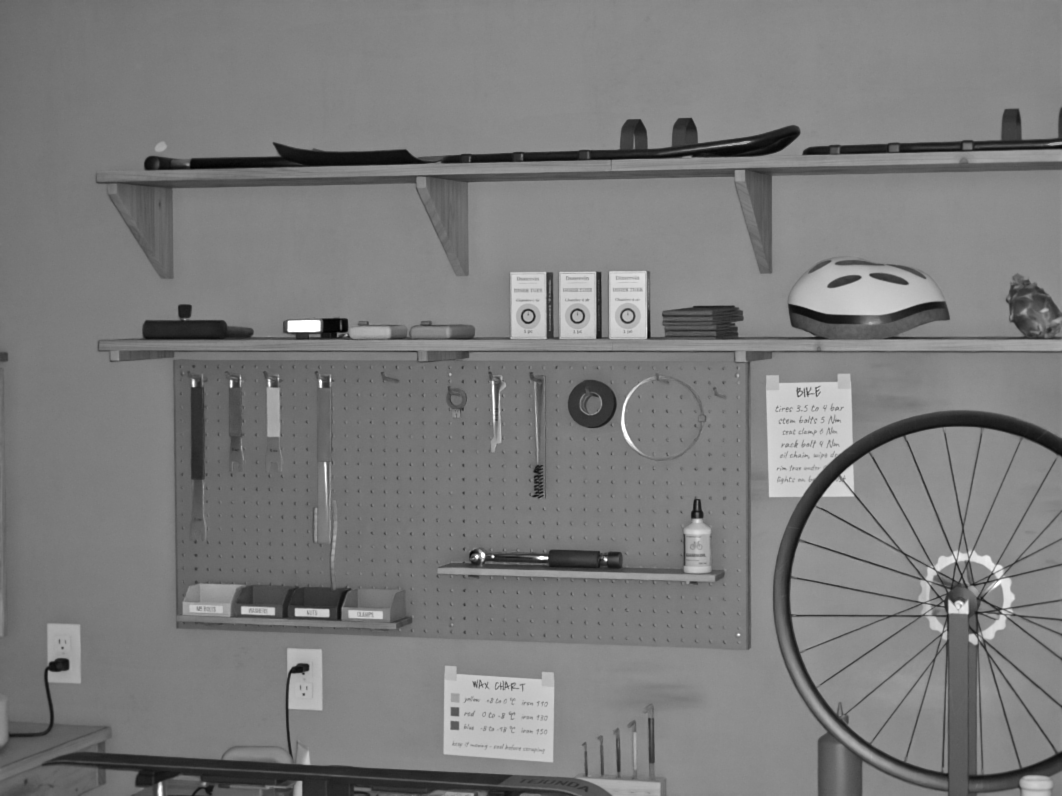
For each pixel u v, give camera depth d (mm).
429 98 4344
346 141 4393
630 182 4241
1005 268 4058
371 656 4421
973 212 4070
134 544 4551
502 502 4306
